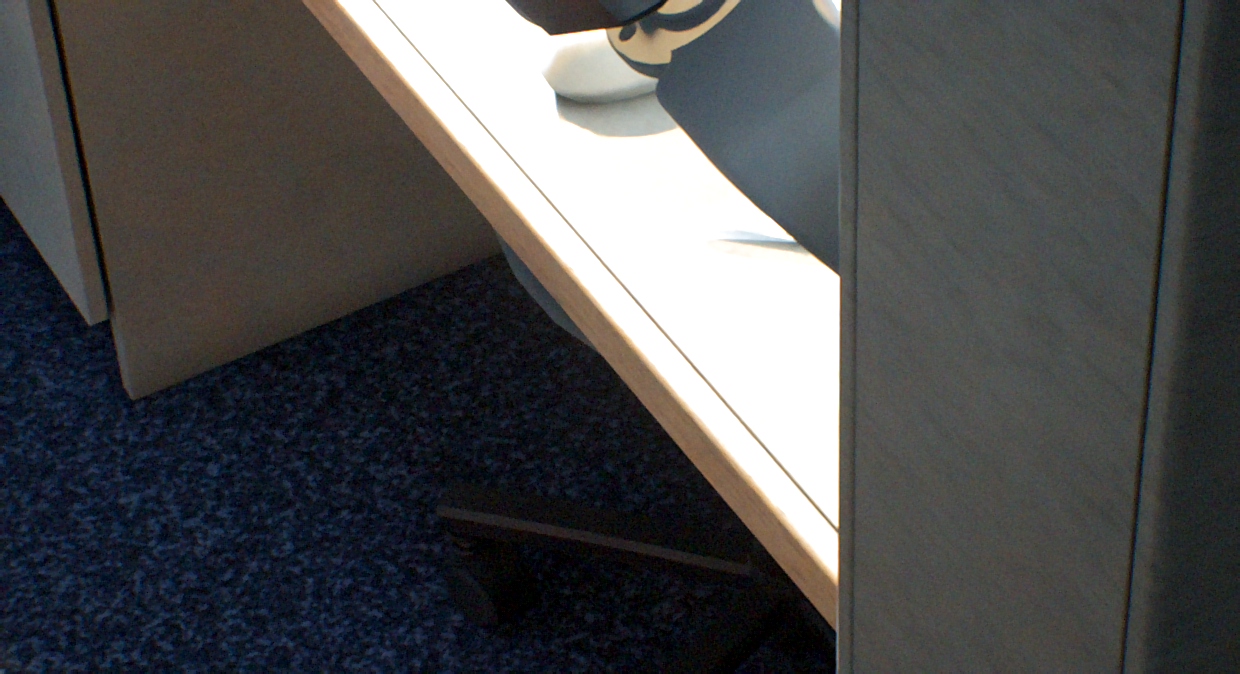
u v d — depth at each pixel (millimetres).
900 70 816
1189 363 749
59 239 2312
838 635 989
